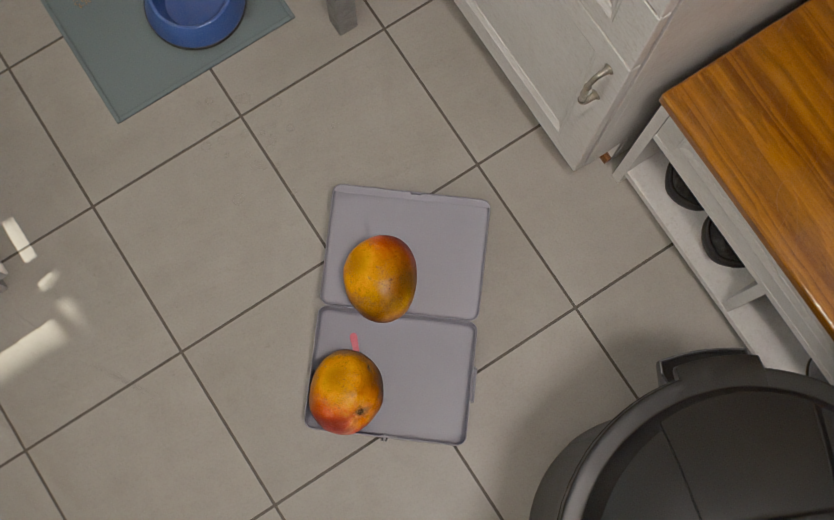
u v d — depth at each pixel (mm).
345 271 1724
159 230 1852
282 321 1822
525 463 1778
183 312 1825
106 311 1825
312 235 1851
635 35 1239
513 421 1791
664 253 1846
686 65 1490
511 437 1786
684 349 1814
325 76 1906
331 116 1892
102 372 1805
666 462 1174
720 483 1159
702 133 1407
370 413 1700
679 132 1507
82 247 1846
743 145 1404
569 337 1818
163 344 1814
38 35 1920
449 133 1886
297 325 1821
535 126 1890
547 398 1798
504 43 1727
